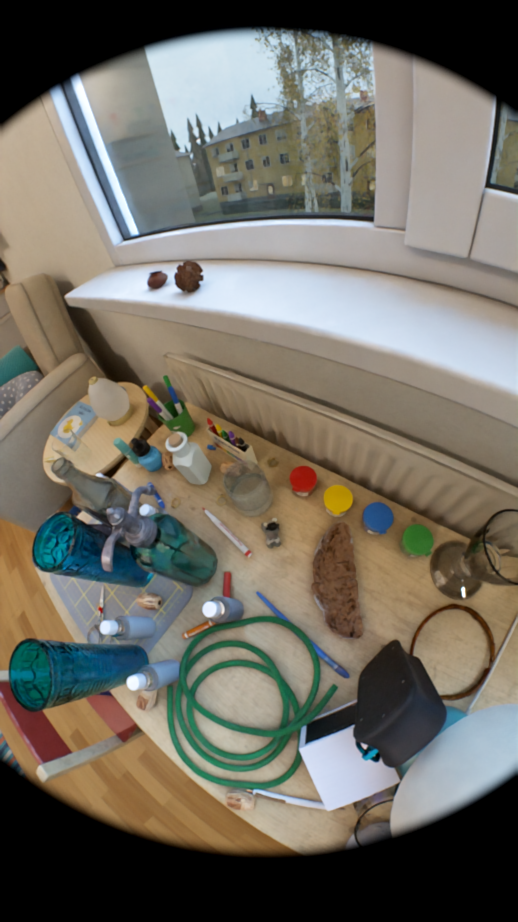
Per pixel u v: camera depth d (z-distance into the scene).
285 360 0.461
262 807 0.191
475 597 0.313
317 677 0.289
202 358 0.631
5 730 0.521
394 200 0.186
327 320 0.205
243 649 0.335
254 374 0.553
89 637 0.358
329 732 0.212
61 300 0.752
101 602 0.395
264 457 0.531
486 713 0.139
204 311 0.261
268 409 0.517
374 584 0.361
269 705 0.283
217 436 0.503
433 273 0.218
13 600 0.890
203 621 0.367
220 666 0.317
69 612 0.389
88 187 0.360
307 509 0.452
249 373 0.561
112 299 0.363
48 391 0.757
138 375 1.059
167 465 0.530
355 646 0.315
